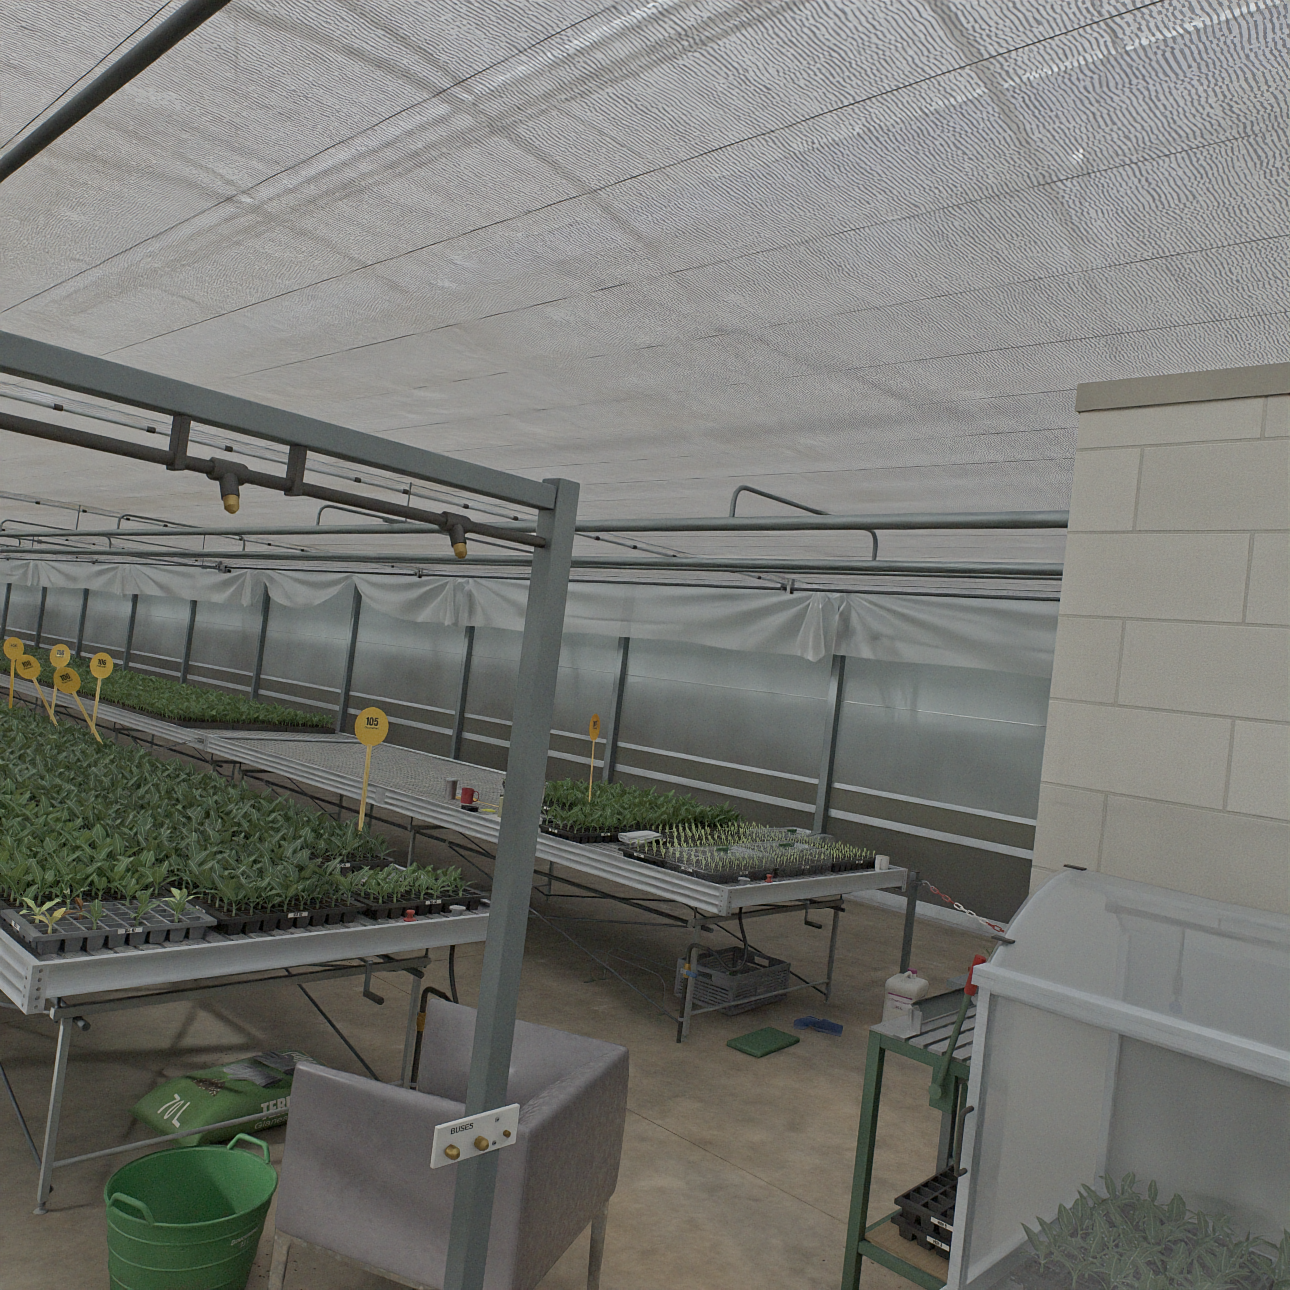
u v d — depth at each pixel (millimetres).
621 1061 3046
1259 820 2282
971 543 6023
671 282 2578
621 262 2484
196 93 1924
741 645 10376
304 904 3655
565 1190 2693
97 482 8132
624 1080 3070
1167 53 1487
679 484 5282
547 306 2868
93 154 2234
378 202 2298
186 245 2721
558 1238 2689
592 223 2292
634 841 5934
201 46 1767
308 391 4187
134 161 2241
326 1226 2645
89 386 766
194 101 1951
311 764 7985
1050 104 1640
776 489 5084
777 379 3289
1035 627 8414
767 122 1796
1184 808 2387
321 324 3274
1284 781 2258
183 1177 3085
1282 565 2303
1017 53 1531
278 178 2257
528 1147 2486
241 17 1669
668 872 5247
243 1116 3725
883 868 6118
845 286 2456
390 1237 2582
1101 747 2526
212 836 4103
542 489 1082
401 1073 4097
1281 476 2323
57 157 2274
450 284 2771
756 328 2841
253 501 8224
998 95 1638
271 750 8582
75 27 1761
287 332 3403
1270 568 2319
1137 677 2486
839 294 2515
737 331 2883
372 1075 4199
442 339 3279
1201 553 2418
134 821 4225
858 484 4728
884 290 2460
